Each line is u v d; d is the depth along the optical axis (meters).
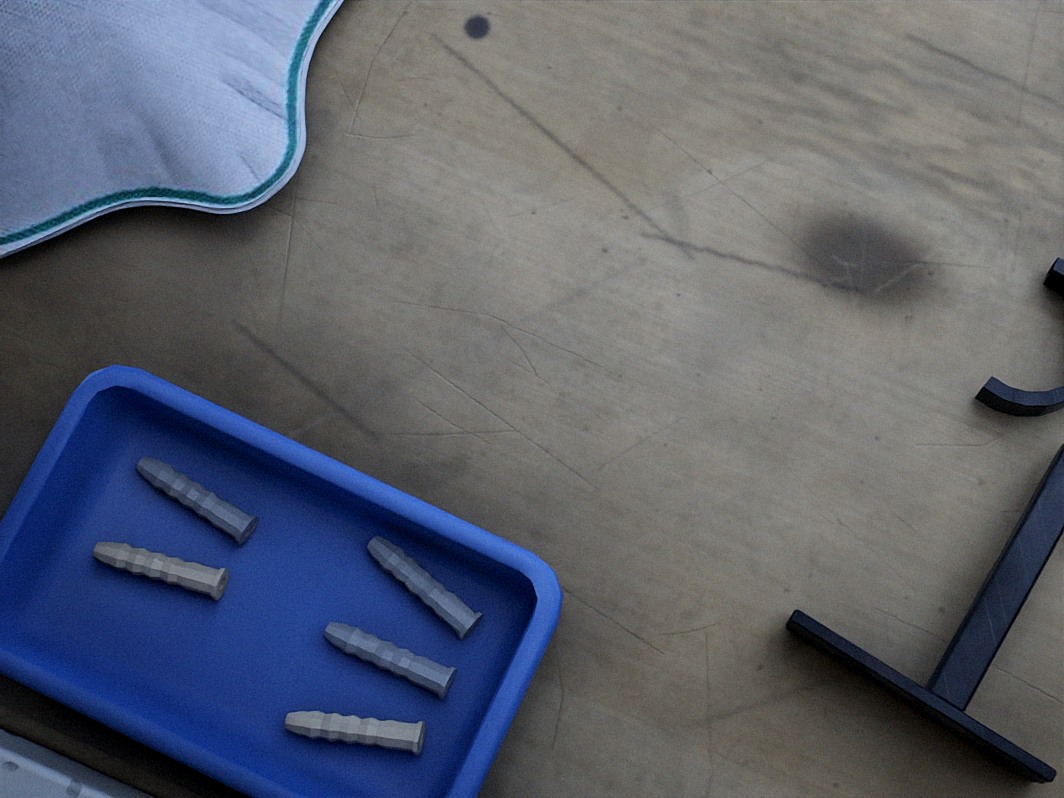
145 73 0.431
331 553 0.432
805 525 0.436
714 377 0.446
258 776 0.401
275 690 0.424
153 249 0.456
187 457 0.439
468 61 0.468
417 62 0.468
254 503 0.436
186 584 0.425
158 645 0.427
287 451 0.420
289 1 0.455
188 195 0.446
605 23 0.470
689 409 0.444
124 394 0.430
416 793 0.418
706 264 0.453
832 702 0.425
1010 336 0.448
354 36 0.470
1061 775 0.421
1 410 0.445
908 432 0.442
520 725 0.425
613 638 0.430
